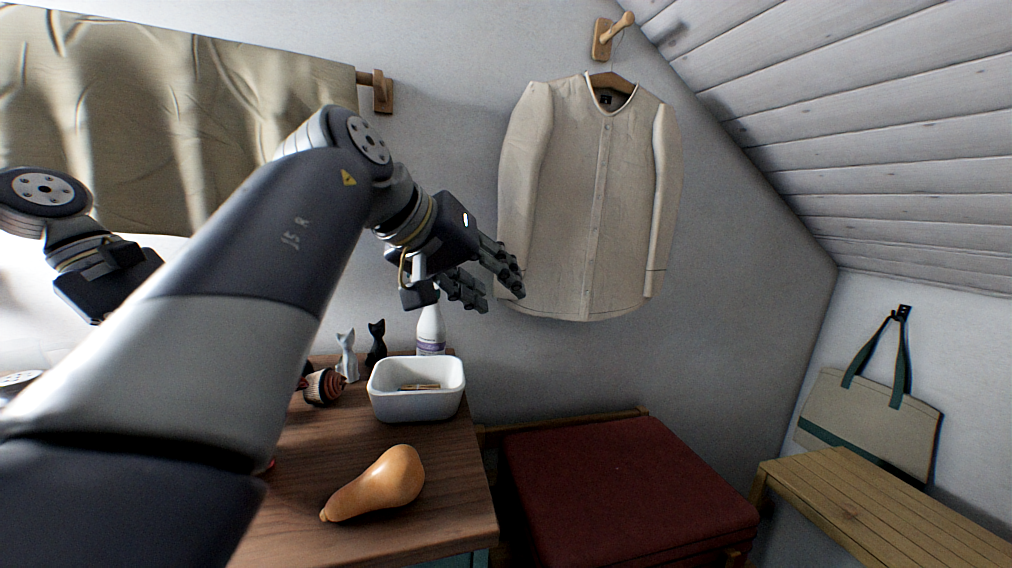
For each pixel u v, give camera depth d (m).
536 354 0.937
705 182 0.946
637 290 0.878
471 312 0.852
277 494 0.404
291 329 0.134
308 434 0.507
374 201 0.263
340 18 0.629
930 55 0.517
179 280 0.117
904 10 0.489
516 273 0.397
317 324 0.155
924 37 0.503
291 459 0.458
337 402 0.589
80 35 0.460
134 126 0.507
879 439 1.064
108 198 0.500
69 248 0.341
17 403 0.086
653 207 0.832
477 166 0.765
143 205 0.531
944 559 0.663
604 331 0.981
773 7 0.588
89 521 0.071
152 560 0.076
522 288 0.408
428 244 0.292
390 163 0.252
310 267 0.152
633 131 0.764
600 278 0.833
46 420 0.081
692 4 0.663
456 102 0.719
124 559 0.073
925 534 0.718
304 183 0.172
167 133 0.521
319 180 0.179
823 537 0.780
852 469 0.893
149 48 0.487
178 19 0.570
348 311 0.768
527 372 0.944
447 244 0.304
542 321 0.915
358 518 0.382
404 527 0.376
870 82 0.601
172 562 0.080
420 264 0.290
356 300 0.767
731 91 0.793
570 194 0.759
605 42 0.756
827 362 1.232
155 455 0.088
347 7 0.628
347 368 0.643
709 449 1.253
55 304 0.621
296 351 0.135
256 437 0.109
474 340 0.874
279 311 0.130
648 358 1.055
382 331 0.693
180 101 0.508
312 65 0.540
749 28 0.640
